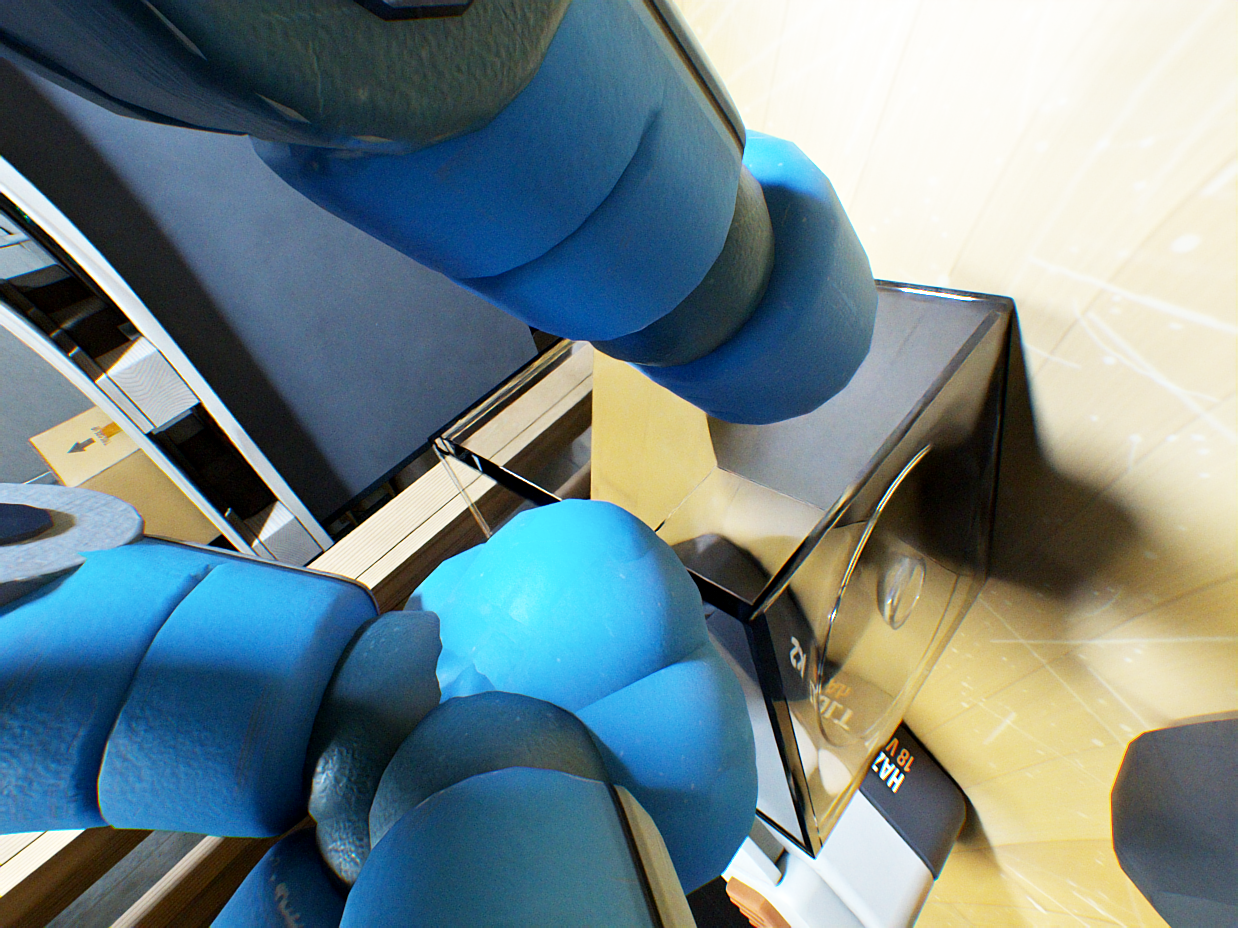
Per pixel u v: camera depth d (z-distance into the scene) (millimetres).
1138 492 120
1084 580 141
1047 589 149
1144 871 135
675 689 56
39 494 65
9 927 1081
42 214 1073
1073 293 107
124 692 51
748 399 65
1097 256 101
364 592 63
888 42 102
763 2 112
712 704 56
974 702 196
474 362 1877
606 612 55
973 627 175
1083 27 88
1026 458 132
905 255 123
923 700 215
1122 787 142
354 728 52
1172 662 140
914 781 225
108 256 1201
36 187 1062
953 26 96
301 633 54
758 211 51
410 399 1770
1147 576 130
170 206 1236
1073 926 241
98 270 1135
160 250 1250
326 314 1524
